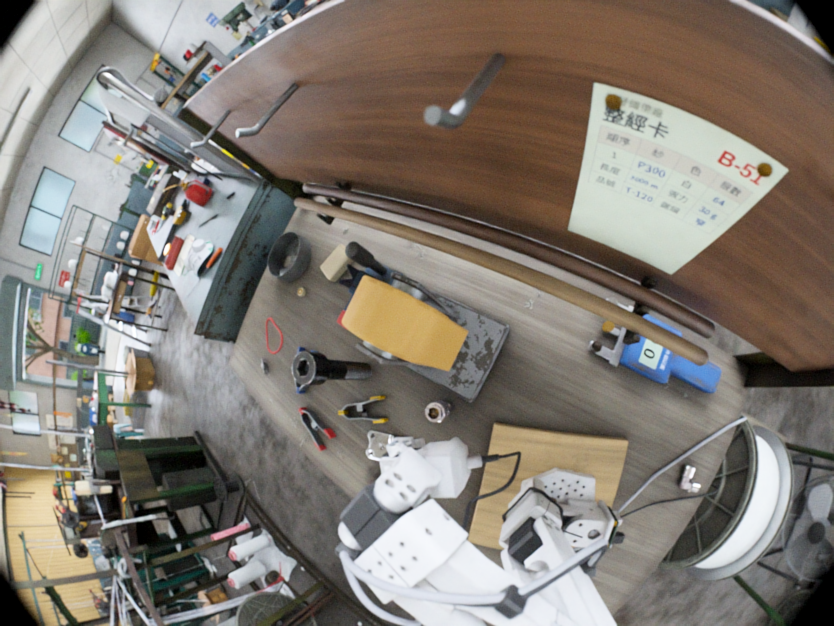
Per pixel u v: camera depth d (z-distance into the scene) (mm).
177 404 2137
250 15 1614
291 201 657
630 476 240
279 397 478
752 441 254
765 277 87
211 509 1655
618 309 192
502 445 303
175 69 2433
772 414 490
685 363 224
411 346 215
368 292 218
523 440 295
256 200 570
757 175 52
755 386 167
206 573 1551
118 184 3081
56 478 1431
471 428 337
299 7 1459
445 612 82
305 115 219
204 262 642
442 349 239
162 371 2451
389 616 101
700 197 92
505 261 240
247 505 1481
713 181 77
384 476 125
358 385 415
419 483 135
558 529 157
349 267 392
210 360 1945
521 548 155
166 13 1403
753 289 103
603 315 199
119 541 538
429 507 118
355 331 214
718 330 716
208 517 1625
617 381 277
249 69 158
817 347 64
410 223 442
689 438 216
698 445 205
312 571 1176
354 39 111
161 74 2689
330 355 448
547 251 225
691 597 402
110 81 180
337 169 330
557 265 225
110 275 1769
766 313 104
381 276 432
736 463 278
